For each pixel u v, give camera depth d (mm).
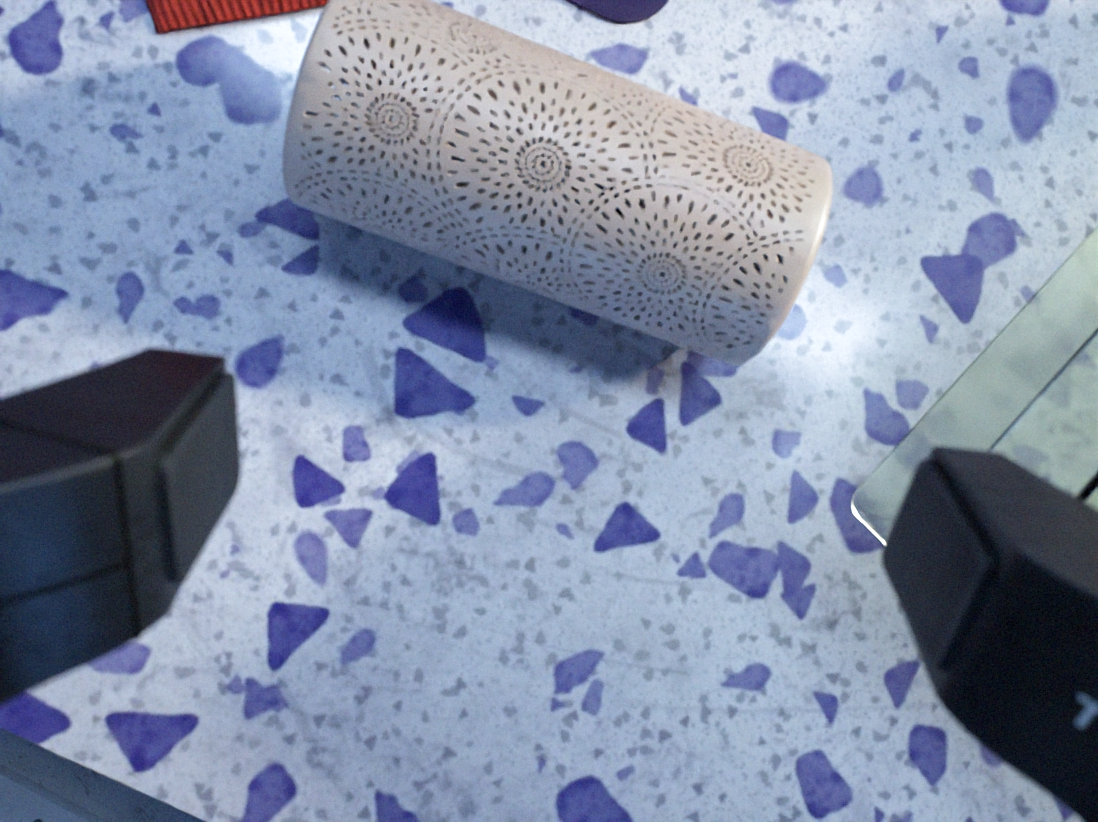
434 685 219
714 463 230
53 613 79
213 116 221
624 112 181
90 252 216
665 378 230
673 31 236
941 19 245
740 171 182
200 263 218
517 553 223
